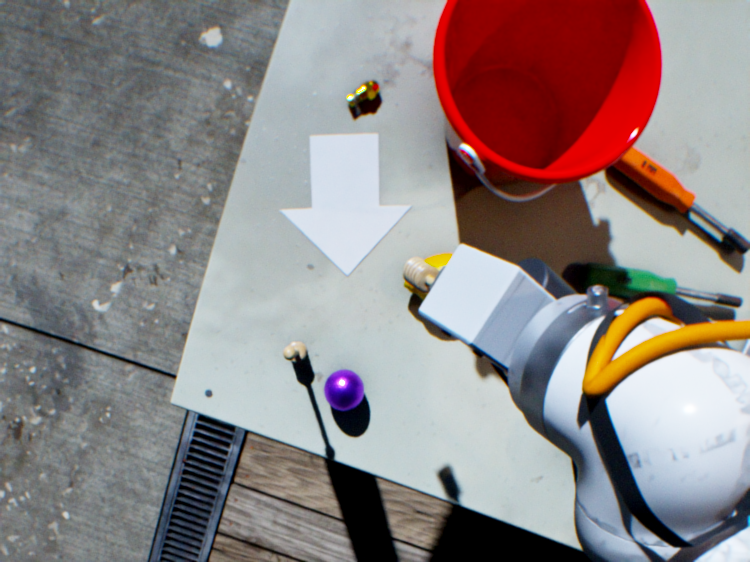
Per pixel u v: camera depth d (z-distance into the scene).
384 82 0.549
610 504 0.268
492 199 0.584
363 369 0.650
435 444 0.676
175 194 1.340
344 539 1.625
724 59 0.520
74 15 1.199
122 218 1.362
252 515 1.611
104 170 1.324
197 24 1.206
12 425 1.546
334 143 0.570
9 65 1.238
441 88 0.415
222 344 0.646
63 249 1.389
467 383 0.651
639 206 0.578
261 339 0.643
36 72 1.245
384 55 0.540
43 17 1.200
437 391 0.655
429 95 0.552
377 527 1.610
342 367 0.650
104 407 1.523
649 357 0.232
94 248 1.387
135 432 1.543
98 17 1.201
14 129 1.291
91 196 1.345
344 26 0.531
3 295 1.430
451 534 1.609
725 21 0.507
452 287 0.312
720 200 0.570
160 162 1.316
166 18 1.202
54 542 1.659
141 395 1.509
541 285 0.302
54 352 1.477
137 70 1.244
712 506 0.242
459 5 0.397
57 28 1.210
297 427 0.675
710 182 0.564
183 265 1.397
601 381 0.240
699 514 0.246
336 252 0.608
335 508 1.596
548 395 0.281
